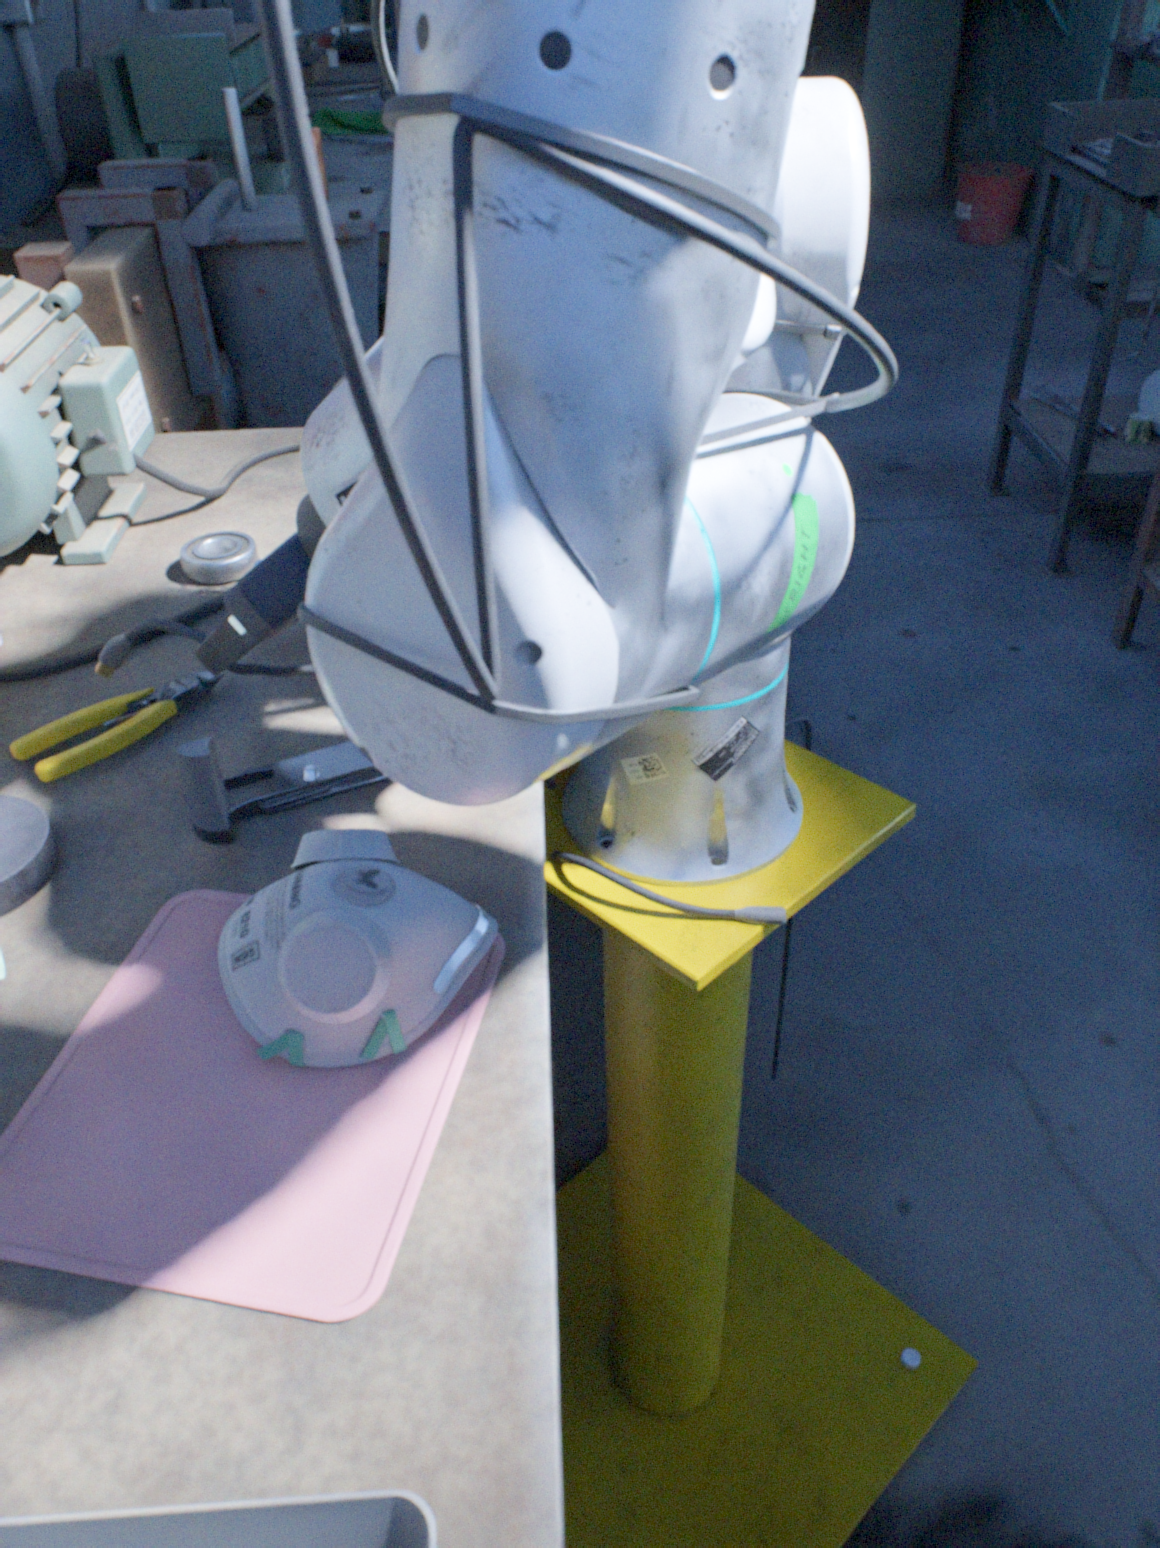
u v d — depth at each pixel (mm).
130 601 821
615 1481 1164
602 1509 1144
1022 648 2374
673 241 298
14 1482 371
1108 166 2239
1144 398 2648
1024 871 1858
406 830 617
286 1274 422
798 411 442
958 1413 1217
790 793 793
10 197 1633
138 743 686
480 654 334
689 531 381
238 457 1019
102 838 619
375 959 478
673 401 321
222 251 1178
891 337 3917
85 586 841
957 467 3078
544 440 317
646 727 709
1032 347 3798
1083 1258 1346
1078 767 2063
